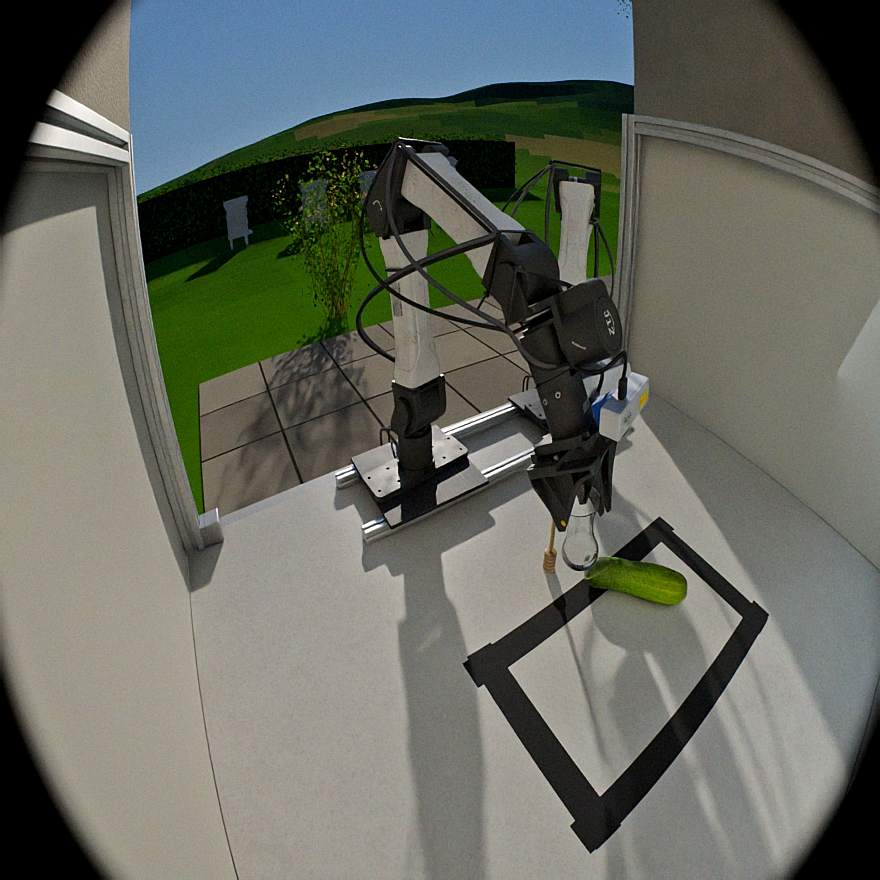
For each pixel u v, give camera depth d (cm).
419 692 51.9
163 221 1043.1
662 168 88.1
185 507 65.3
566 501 53.5
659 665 51.8
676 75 158.9
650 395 108.6
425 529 74.4
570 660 54.4
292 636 57.8
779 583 58.4
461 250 48.5
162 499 58.6
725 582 60.8
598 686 50.9
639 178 94.5
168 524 59.1
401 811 40.3
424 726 48.4
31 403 18.9
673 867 31.6
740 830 32.0
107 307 41.3
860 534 58.6
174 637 45.5
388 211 49.9
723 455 87.4
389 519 72.2
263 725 47.0
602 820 37.7
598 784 41.1
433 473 80.4
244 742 44.8
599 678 51.8
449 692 51.9
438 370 72.8
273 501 80.6
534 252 48.6
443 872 35.1
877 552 54.3
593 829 37.2
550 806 40.0
